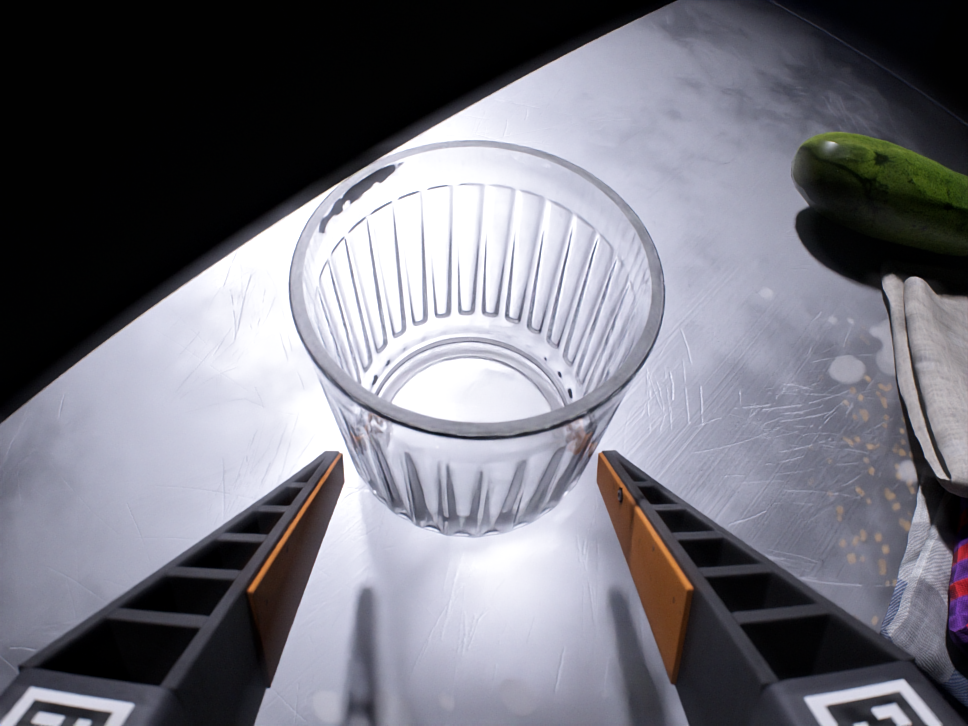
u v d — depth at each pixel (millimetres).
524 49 1743
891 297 240
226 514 188
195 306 226
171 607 93
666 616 102
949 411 192
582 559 188
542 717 165
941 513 190
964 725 55
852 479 205
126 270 1263
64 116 1197
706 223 262
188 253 1293
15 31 1412
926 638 163
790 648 83
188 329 221
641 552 120
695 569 97
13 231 1313
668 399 217
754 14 368
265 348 219
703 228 260
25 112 1172
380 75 1221
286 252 241
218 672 77
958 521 184
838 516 198
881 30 383
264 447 200
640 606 182
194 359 215
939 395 198
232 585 90
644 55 326
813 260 256
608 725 164
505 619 178
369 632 174
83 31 1575
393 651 172
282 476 196
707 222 262
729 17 361
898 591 179
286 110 1547
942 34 363
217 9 1380
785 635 82
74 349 1161
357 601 178
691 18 355
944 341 218
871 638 73
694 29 347
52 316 1201
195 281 232
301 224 249
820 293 247
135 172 1418
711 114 303
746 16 365
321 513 136
